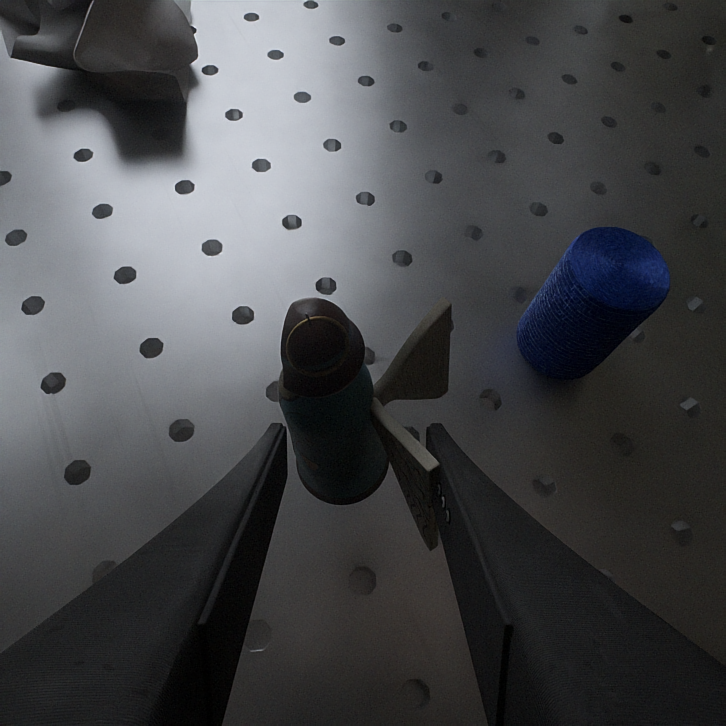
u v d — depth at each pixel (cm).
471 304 32.7
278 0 44.9
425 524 18.0
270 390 30.0
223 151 36.7
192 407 28.4
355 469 19.0
